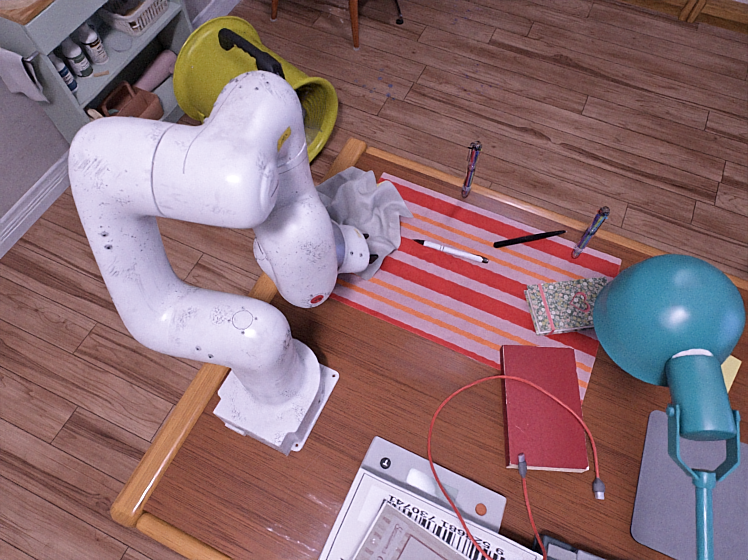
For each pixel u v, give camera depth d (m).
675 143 2.014
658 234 1.819
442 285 0.886
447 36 2.285
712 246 1.799
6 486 1.416
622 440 0.772
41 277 1.710
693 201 1.887
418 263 0.905
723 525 0.718
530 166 1.953
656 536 0.710
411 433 0.772
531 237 0.921
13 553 1.344
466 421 0.781
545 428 0.752
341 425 0.776
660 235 1.818
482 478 0.744
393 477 0.716
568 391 0.777
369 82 2.148
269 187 0.430
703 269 0.458
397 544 0.637
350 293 0.877
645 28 2.323
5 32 1.383
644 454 0.759
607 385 0.810
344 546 0.640
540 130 2.037
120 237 0.474
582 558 0.659
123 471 1.436
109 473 1.434
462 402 0.794
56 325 1.633
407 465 0.731
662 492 0.736
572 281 0.868
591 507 0.729
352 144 1.029
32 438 1.474
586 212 1.859
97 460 1.449
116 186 0.420
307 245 0.553
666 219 1.849
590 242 0.931
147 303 0.535
